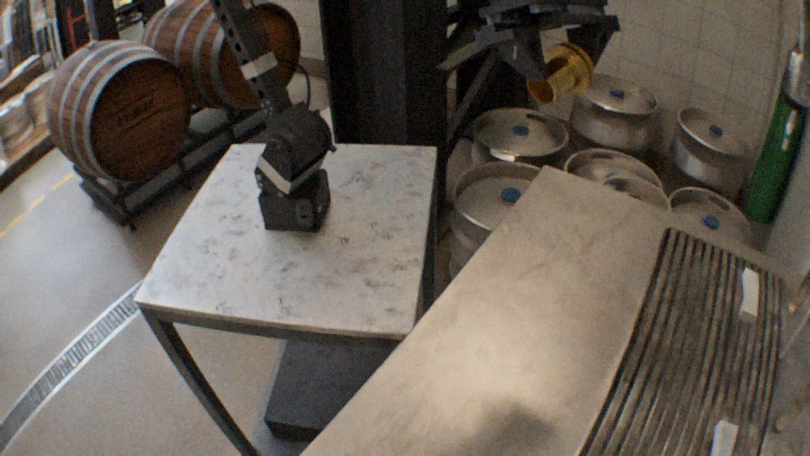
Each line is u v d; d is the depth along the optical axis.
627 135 1.845
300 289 0.698
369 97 1.796
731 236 1.478
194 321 0.691
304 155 0.692
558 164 1.930
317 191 0.769
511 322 0.565
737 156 1.546
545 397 0.483
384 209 0.831
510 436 0.451
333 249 0.760
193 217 0.836
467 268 0.636
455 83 2.767
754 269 0.544
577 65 0.390
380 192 0.868
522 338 0.546
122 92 1.726
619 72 2.131
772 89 1.597
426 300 1.241
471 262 0.644
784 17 1.260
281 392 1.136
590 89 2.005
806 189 0.949
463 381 0.507
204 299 0.685
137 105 1.824
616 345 0.526
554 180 0.779
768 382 0.402
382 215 0.819
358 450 0.447
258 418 1.197
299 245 0.770
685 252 0.585
